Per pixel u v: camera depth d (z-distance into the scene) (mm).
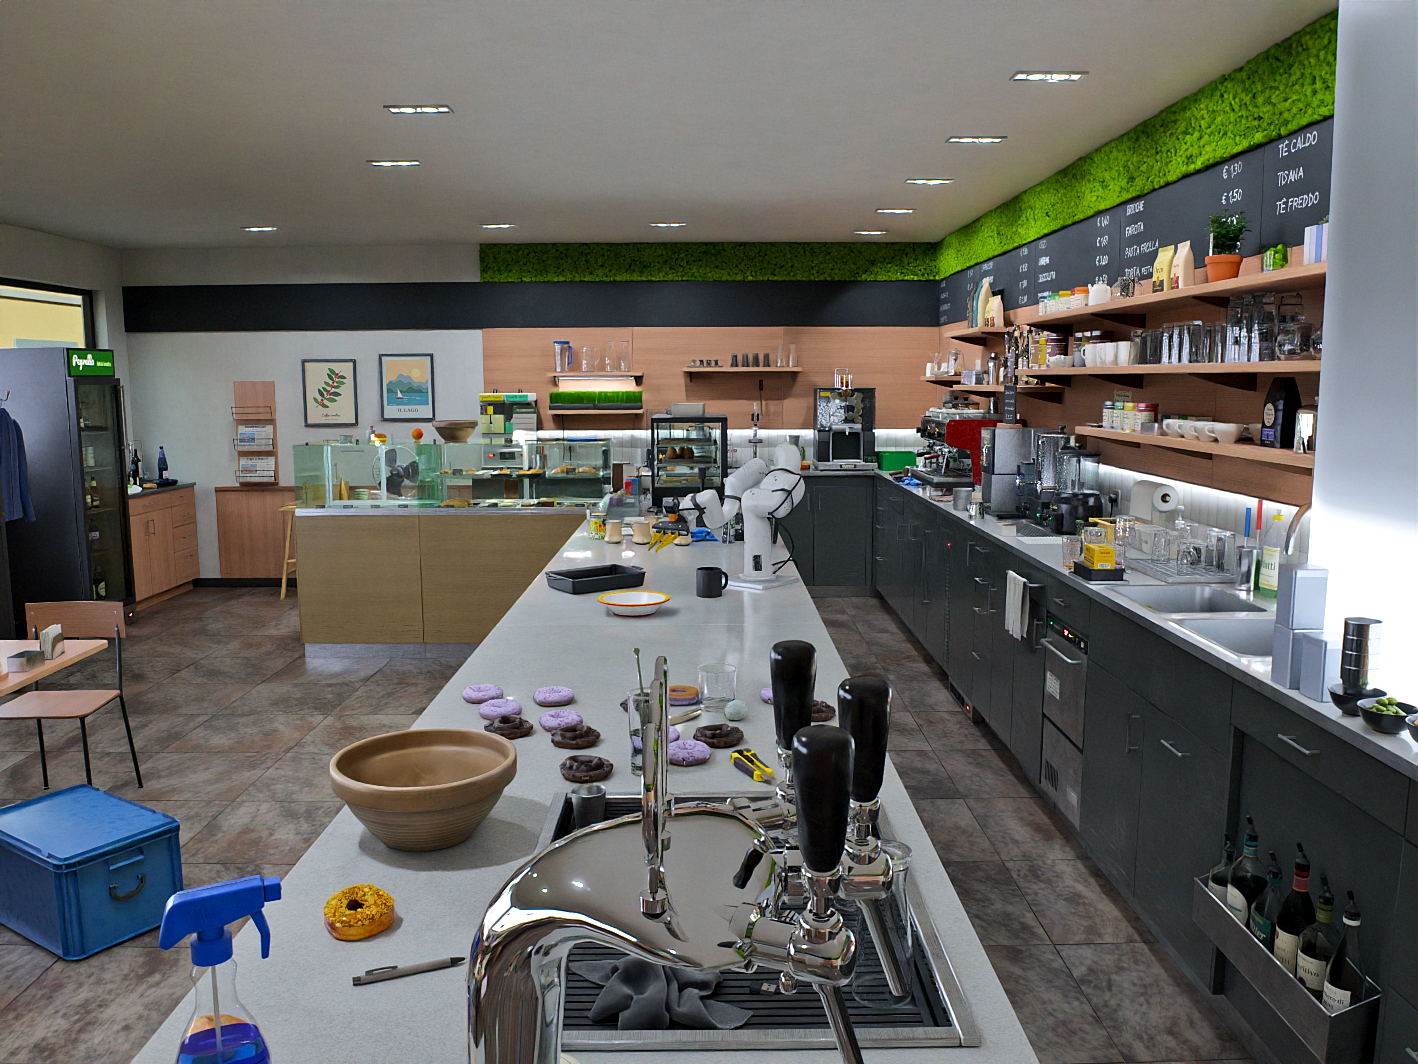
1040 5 3209
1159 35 3477
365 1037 1178
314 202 6704
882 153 5367
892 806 1828
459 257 8881
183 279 8886
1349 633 2260
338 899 1422
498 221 7610
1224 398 4019
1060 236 5858
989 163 5607
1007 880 3764
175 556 8728
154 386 9002
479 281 8908
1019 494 5604
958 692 5799
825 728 596
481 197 6604
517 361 8978
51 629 3815
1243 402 3875
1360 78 2391
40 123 4525
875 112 4536
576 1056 1147
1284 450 3219
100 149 5065
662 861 681
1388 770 2106
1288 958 2361
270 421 9037
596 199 6717
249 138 4909
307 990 1270
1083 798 3861
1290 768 2529
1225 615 3283
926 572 6620
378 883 1548
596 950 1459
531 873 697
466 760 1819
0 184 5878
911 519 7093
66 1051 2771
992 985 1279
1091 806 3780
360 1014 1222
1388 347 2313
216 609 8323
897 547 7614
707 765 2029
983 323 7045
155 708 5777
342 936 1384
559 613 3362
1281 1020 2552
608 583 3718
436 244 8855
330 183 6069
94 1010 2961
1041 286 6202
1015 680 4720
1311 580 2457
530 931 670
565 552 4556
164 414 9034
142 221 7355
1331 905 2257
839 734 590
